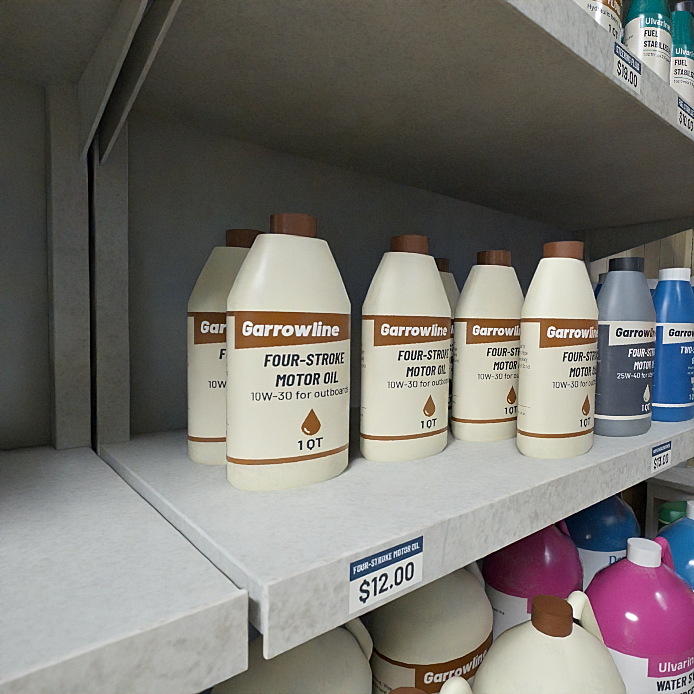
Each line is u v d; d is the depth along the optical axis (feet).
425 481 1.232
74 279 1.478
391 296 1.371
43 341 1.519
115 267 1.548
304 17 1.128
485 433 1.652
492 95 1.494
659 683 1.727
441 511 1.034
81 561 0.796
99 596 0.696
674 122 1.631
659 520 2.789
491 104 1.554
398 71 1.361
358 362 2.335
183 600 0.689
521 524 1.158
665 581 1.853
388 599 0.886
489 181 2.380
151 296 1.717
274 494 1.121
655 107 1.526
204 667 0.666
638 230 3.293
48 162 1.456
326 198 2.168
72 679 0.564
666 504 2.835
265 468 1.131
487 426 1.652
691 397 2.102
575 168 2.166
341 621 0.818
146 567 0.780
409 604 1.737
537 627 1.480
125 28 1.057
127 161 1.556
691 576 2.194
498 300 1.649
